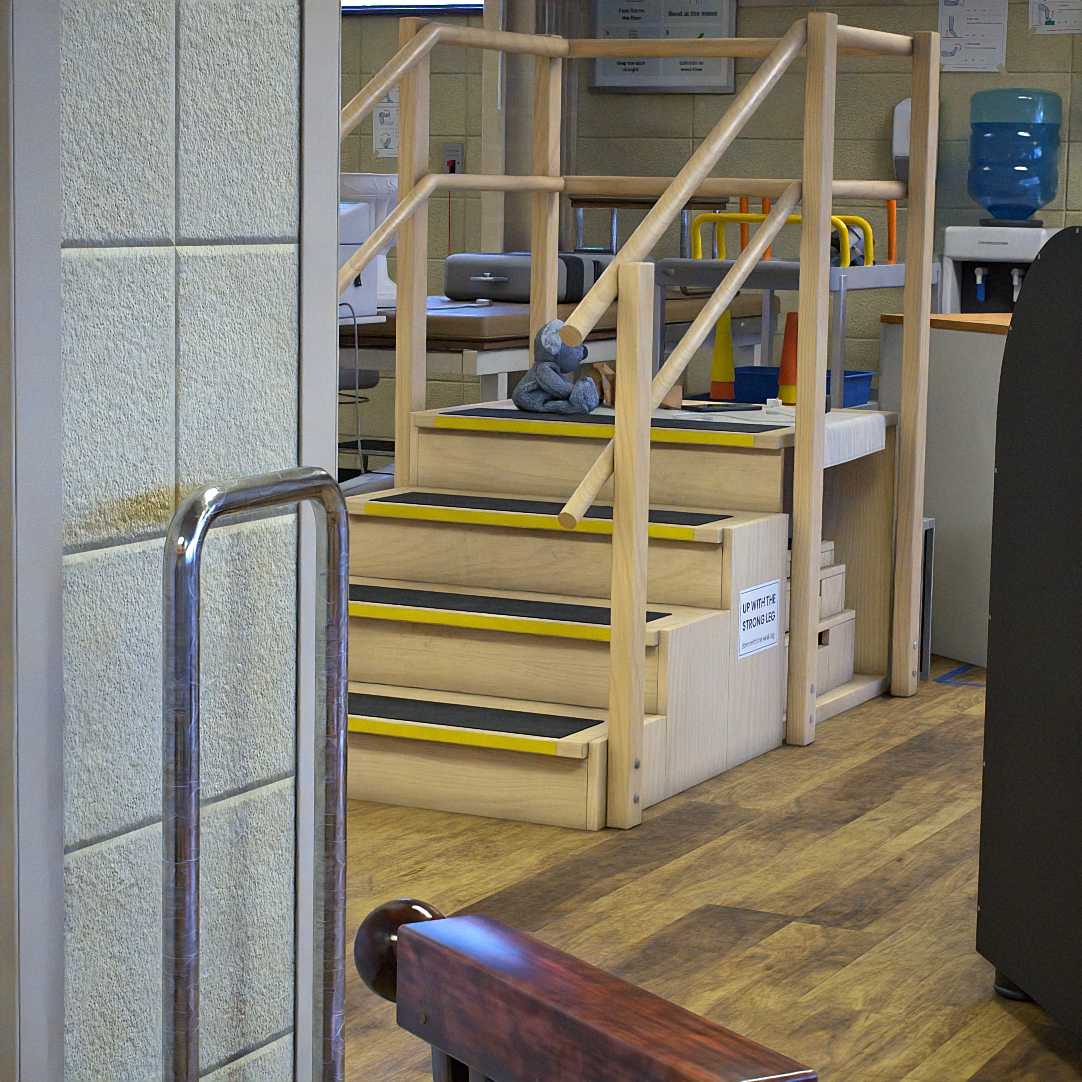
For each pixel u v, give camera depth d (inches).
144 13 73.77
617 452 180.56
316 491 77.68
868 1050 137.37
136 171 73.97
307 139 81.30
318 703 80.07
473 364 263.91
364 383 323.26
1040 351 138.16
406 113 221.38
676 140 346.17
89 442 72.97
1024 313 140.42
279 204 80.48
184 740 71.94
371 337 269.17
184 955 72.68
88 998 74.82
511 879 169.86
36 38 69.43
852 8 334.09
